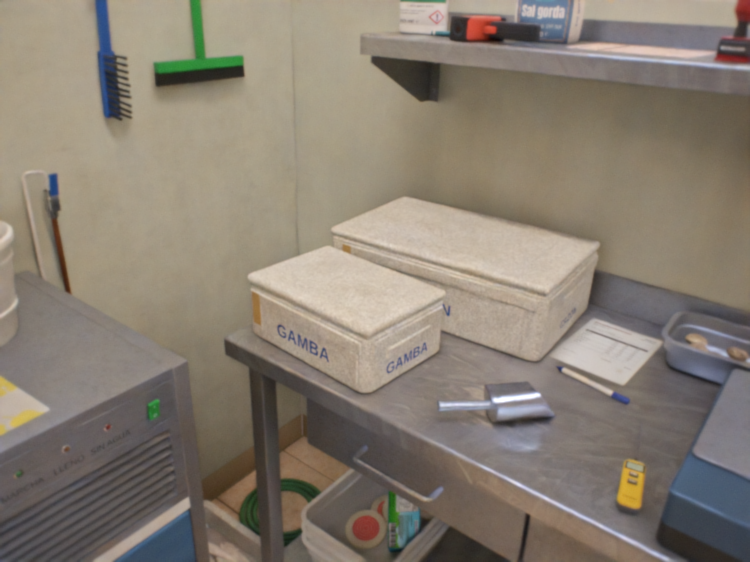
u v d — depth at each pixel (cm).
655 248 132.3
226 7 156.6
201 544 118.8
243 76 161.0
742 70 90.6
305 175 189.8
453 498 103.7
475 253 126.4
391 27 155.1
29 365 100.6
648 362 121.2
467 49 115.8
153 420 101.1
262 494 142.8
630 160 129.8
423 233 135.9
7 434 85.4
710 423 89.0
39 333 109.7
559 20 116.4
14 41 121.5
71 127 134.8
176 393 103.4
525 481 91.1
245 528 175.4
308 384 113.4
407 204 154.0
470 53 115.7
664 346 119.0
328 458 222.8
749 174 117.3
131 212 151.8
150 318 164.8
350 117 172.0
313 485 208.4
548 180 142.3
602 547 84.5
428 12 129.4
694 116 120.0
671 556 79.6
